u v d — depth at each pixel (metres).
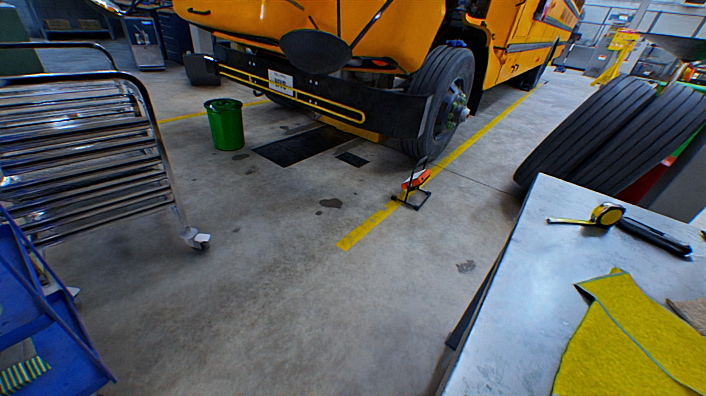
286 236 1.704
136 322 1.178
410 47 1.428
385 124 1.861
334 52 0.928
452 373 0.320
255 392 1.013
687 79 3.004
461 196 2.297
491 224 2.017
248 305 1.299
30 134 0.885
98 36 7.012
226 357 1.102
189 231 1.436
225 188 2.057
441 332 1.283
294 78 2.153
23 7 5.871
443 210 2.104
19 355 0.847
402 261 1.629
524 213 0.613
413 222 1.945
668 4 12.434
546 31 4.490
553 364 0.339
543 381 0.321
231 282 1.393
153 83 4.080
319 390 1.040
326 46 0.903
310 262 1.553
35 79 0.820
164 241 1.571
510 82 6.869
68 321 0.966
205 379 1.030
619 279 0.455
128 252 1.480
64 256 1.415
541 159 1.939
